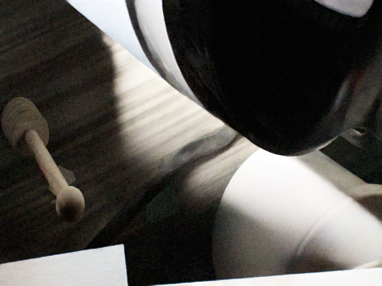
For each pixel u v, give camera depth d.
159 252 0.491
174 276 0.500
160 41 0.216
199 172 0.490
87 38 0.442
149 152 0.473
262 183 0.477
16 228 0.449
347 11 0.201
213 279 0.512
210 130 0.487
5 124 0.425
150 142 0.472
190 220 0.495
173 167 0.471
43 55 0.433
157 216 0.485
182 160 0.472
